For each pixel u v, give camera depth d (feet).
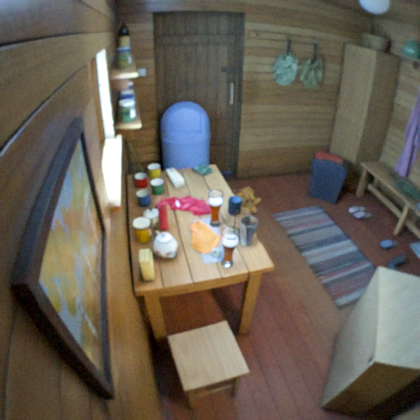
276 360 5.496
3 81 0.640
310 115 10.475
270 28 8.100
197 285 4.344
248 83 9.193
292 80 9.175
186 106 8.068
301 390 4.863
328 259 7.873
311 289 7.049
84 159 1.795
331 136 11.296
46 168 1.072
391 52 8.057
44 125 1.063
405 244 8.278
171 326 6.236
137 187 6.362
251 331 6.128
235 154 11.180
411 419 1.931
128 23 7.087
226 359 4.155
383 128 9.442
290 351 5.652
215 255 4.628
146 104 8.827
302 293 6.959
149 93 8.631
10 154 0.718
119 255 3.353
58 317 0.800
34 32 0.849
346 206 10.048
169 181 6.609
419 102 7.252
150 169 6.555
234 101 10.047
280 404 4.654
